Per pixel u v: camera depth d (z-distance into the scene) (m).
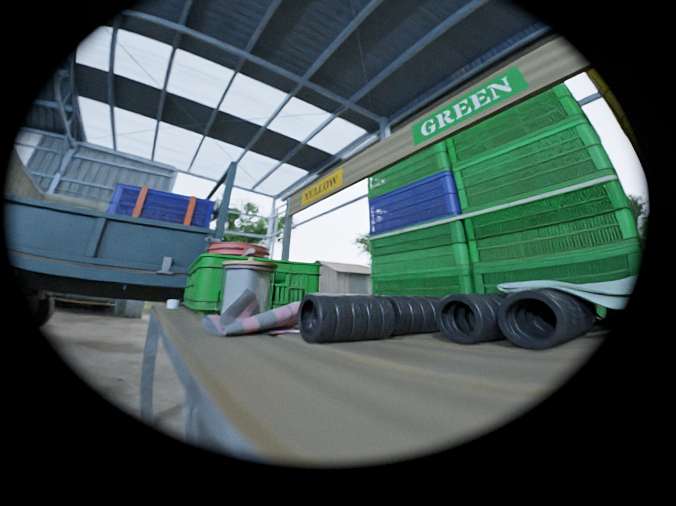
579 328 0.178
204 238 1.624
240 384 0.113
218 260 0.591
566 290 0.194
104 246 1.323
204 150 5.743
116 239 1.367
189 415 0.154
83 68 3.499
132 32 2.961
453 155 1.346
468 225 1.182
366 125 4.601
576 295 0.187
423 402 0.093
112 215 1.374
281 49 3.261
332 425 0.074
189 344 0.203
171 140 5.429
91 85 3.886
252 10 2.744
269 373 0.135
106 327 2.909
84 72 3.589
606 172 0.784
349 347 0.223
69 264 1.189
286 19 2.848
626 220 0.708
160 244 1.480
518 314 0.220
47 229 1.195
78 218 1.296
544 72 0.463
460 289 1.125
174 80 3.838
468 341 0.220
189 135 5.228
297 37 3.079
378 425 0.074
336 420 0.078
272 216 7.242
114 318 3.956
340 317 0.239
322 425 0.074
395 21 2.773
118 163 5.760
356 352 0.200
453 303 0.261
